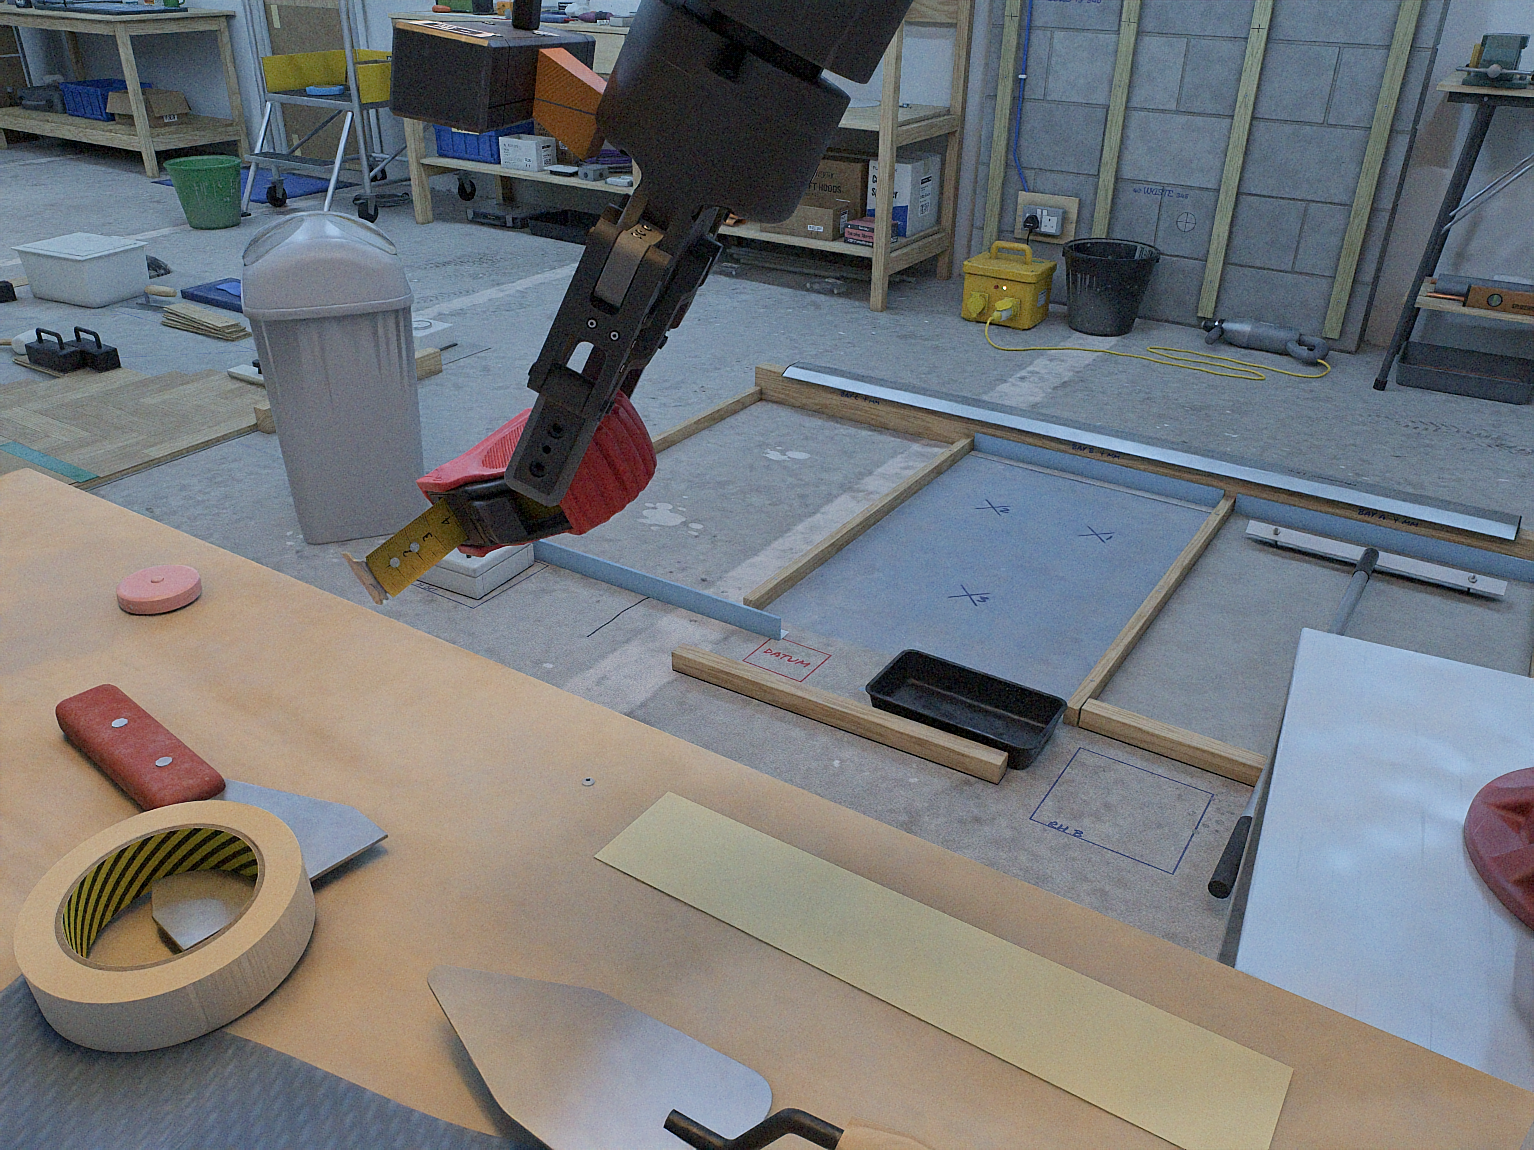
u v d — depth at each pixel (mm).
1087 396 3502
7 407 3271
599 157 5022
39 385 3427
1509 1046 606
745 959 524
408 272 4645
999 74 4115
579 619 2347
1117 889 1704
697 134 373
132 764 607
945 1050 483
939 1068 475
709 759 650
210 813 547
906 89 4508
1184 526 2745
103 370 3531
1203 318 4086
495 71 355
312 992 505
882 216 4087
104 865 524
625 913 548
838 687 2148
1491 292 3382
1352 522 2668
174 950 525
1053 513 2798
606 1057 460
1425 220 3754
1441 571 2455
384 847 585
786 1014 498
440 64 350
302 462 2507
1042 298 4083
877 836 596
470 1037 456
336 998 503
